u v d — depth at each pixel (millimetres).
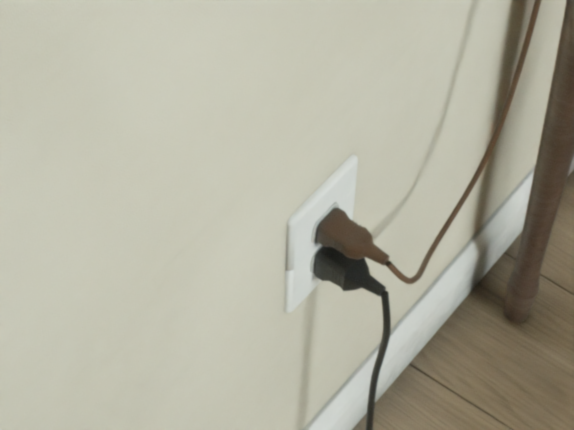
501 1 1234
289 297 1168
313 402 1376
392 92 1134
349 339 1366
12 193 762
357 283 1155
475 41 1231
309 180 1088
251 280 1095
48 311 860
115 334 951
